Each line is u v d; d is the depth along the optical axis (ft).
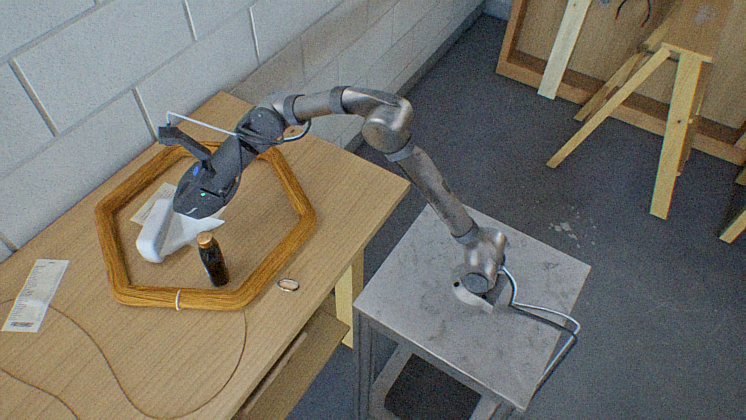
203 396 3.145
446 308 3.504
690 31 5.950
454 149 8.271
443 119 8.696
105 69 3.743
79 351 3.310
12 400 3.119
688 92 6.084
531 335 3.391
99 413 3.078
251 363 3.273
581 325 6.435
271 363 3.332
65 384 3.181
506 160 8.136
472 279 3.224
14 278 3.629
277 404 5.235
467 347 3.336
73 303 3.516
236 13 4.638
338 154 4.391
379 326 3.514
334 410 5.778
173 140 3.210
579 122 8.685
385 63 7.746
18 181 3.552
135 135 4.251
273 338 3.377
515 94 9.108
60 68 3.452
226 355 3.304
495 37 10.147
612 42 8.382
